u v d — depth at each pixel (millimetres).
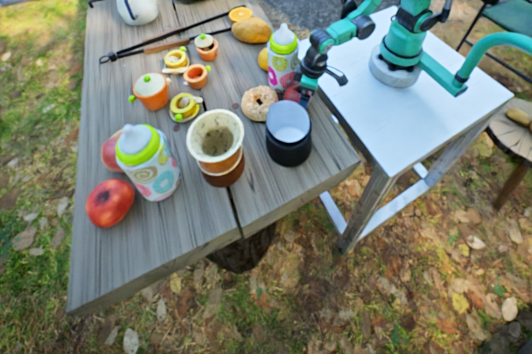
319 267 1080
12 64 1812
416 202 1249
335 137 658
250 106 681
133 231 519
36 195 1257
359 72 851
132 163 461
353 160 619
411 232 1165
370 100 778
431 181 1148
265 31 848
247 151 632
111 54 812
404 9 711
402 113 749
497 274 1069
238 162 557
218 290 1029
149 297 1014
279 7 2282
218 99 732
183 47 820
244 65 818
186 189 573
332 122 686
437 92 800
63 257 1095
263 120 678
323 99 827
